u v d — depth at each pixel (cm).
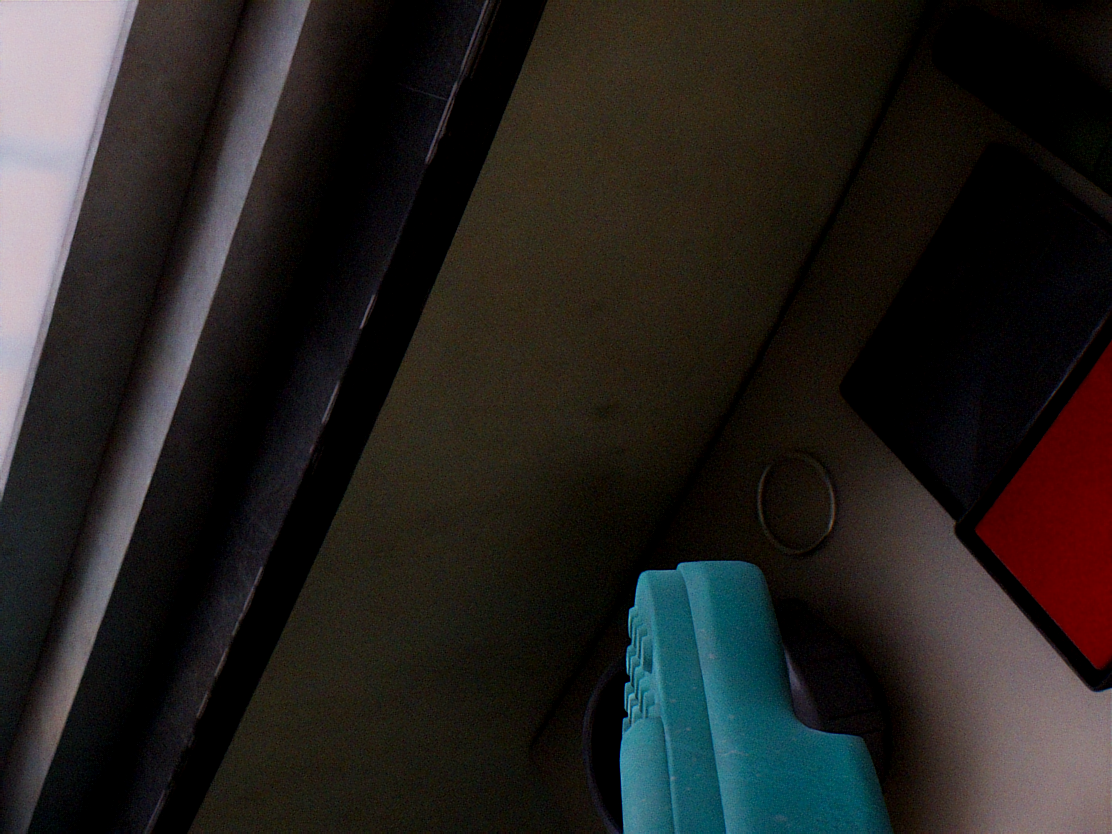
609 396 46.6
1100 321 33.0
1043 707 33.5
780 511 45.4
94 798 54.4
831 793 7.0
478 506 47.3
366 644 49.4
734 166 43.1
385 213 38.8
